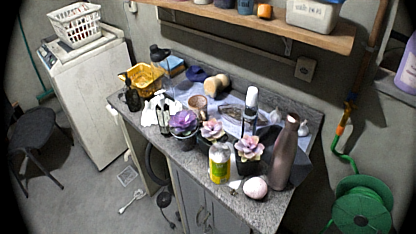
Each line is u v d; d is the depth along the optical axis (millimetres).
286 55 806
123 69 1593
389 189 685
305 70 752
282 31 531
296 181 653
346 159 786
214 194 637
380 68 672
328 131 822
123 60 1566
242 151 624
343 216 779
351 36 493
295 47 766
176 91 1065
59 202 1488
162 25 1271
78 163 1792
